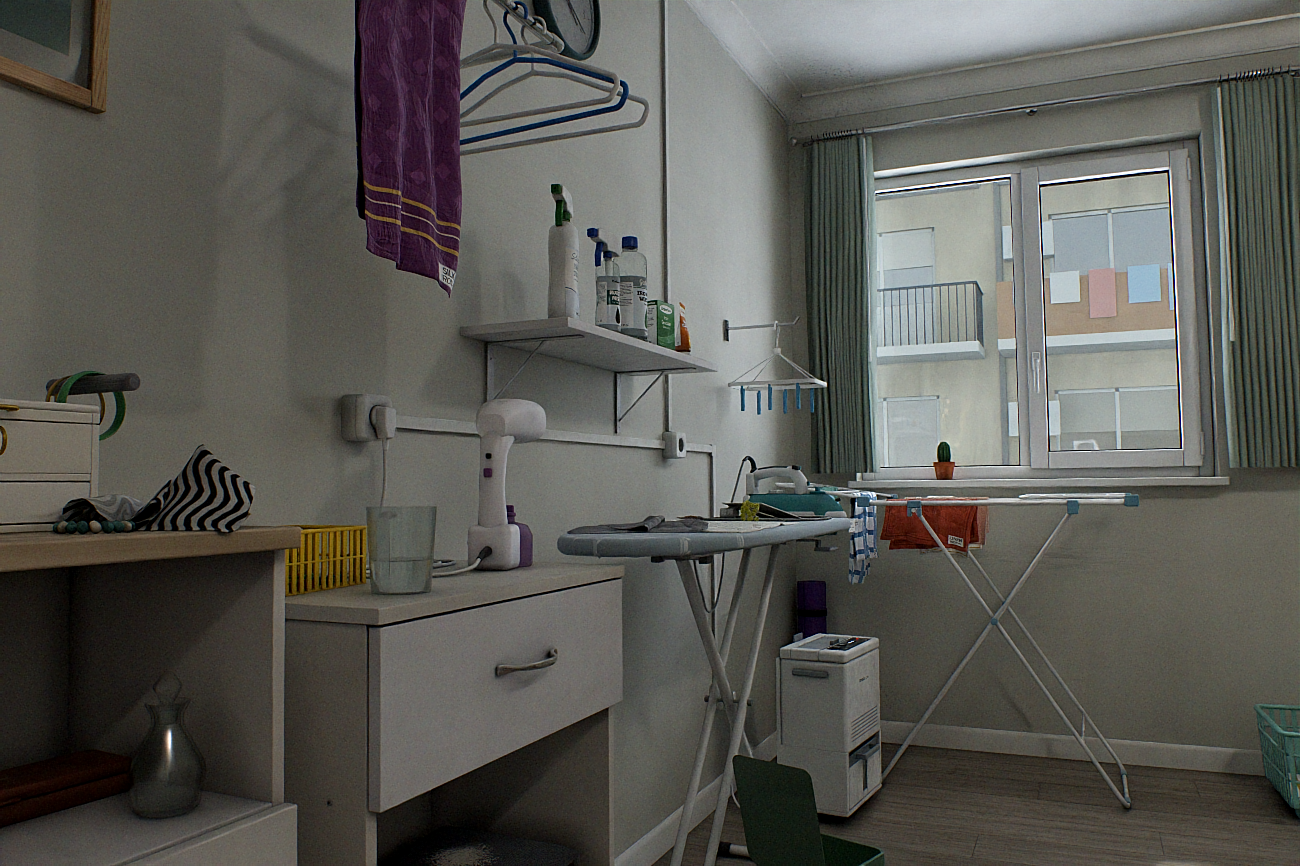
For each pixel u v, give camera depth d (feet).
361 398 5.073
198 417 4.281
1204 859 8.276
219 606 3.310
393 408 5.156
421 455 5.731
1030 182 12.215
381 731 3.435
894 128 12.534
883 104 12.756
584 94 7.791
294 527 3.221
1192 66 11.287
